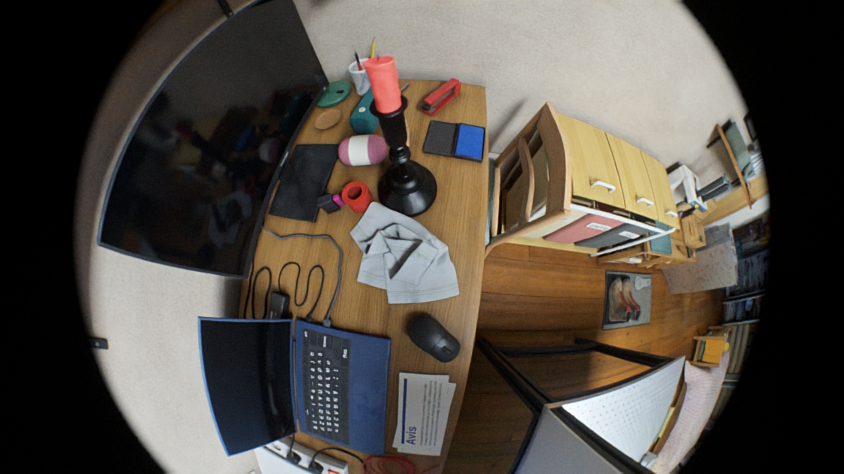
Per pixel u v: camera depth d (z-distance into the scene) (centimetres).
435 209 44.1
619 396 25.7
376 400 33.2
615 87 36.0
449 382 35.0
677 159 43.0
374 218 42.7
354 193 43.4
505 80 51.6
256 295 40.7
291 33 23.8
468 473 76.1
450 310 38.9
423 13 33.8
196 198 18.5
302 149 49.1
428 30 39.2
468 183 45.4
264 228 41.1
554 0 20.4
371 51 47.2
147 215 9.9
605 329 96.9
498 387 94.8
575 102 49.8
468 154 45.8
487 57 45.0
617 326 95.8
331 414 32.0
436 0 29.5
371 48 46.0
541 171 67.4
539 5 23.7
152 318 13.8
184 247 17.1
